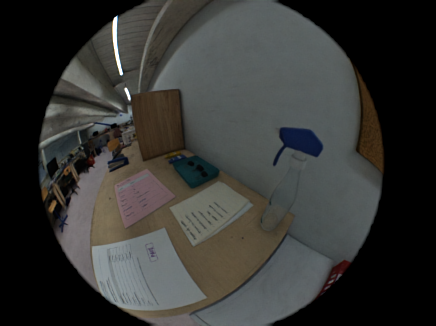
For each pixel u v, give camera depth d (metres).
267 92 0.216
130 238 0.185
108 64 0.650
